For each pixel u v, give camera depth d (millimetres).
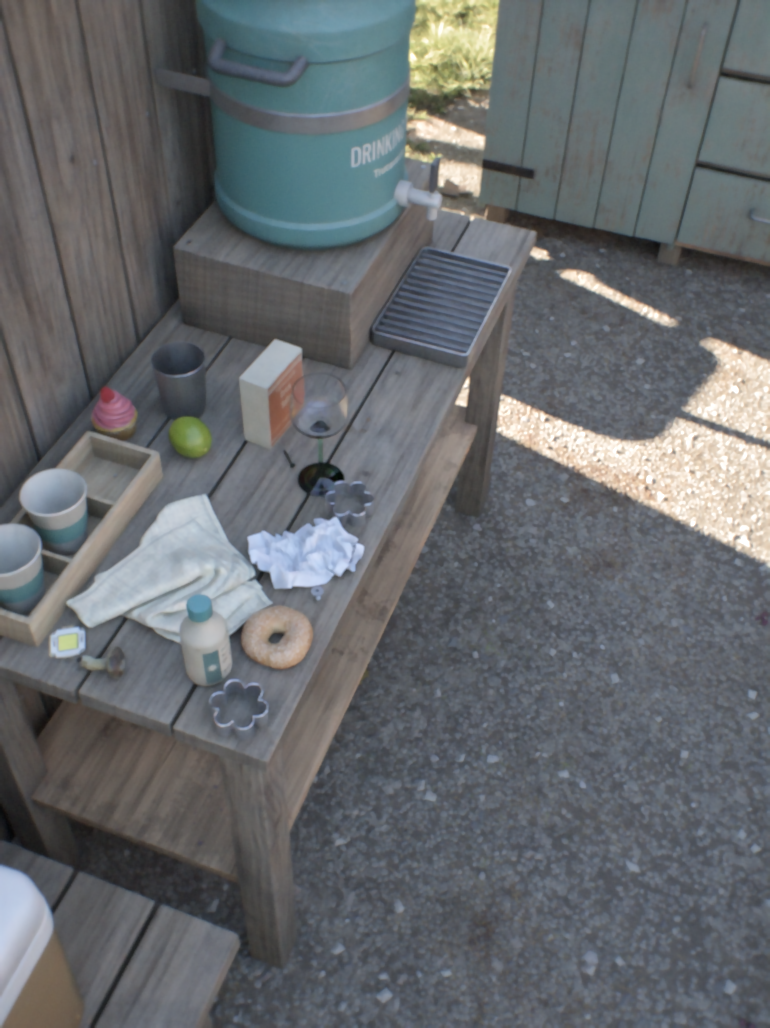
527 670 2219
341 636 1920
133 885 1893
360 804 2007
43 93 1371
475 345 1755
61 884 1482
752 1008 1788
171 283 1830
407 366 1745
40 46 1341
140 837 1657
